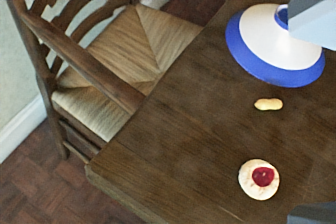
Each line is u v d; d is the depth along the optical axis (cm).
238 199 47.6
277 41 57.3
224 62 59.7
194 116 53.7
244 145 52.0
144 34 103.2
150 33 103.4
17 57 103.3
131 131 51.2
